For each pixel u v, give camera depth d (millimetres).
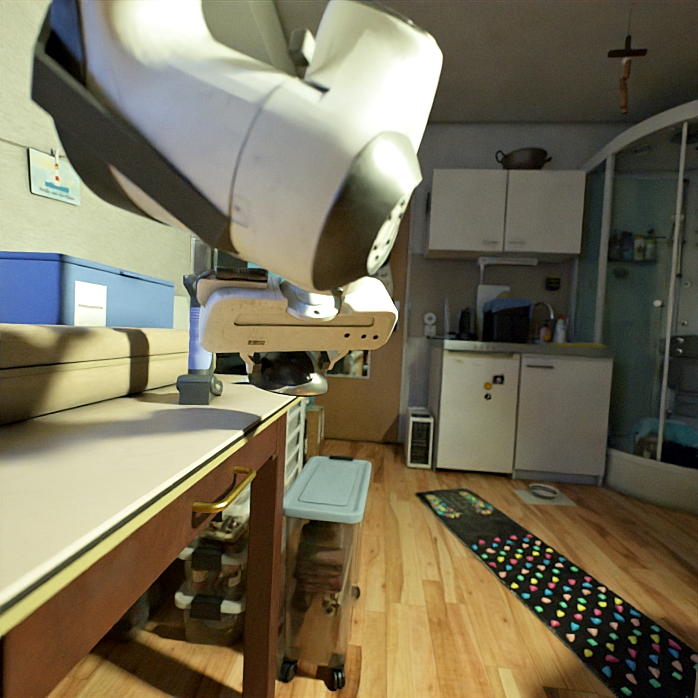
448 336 2580
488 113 2616
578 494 2069
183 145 158
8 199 863
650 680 916
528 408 2201
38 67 143
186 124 155
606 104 2455
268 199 159
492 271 2755
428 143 2775
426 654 974
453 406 2241
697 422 2491
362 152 154
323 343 388
